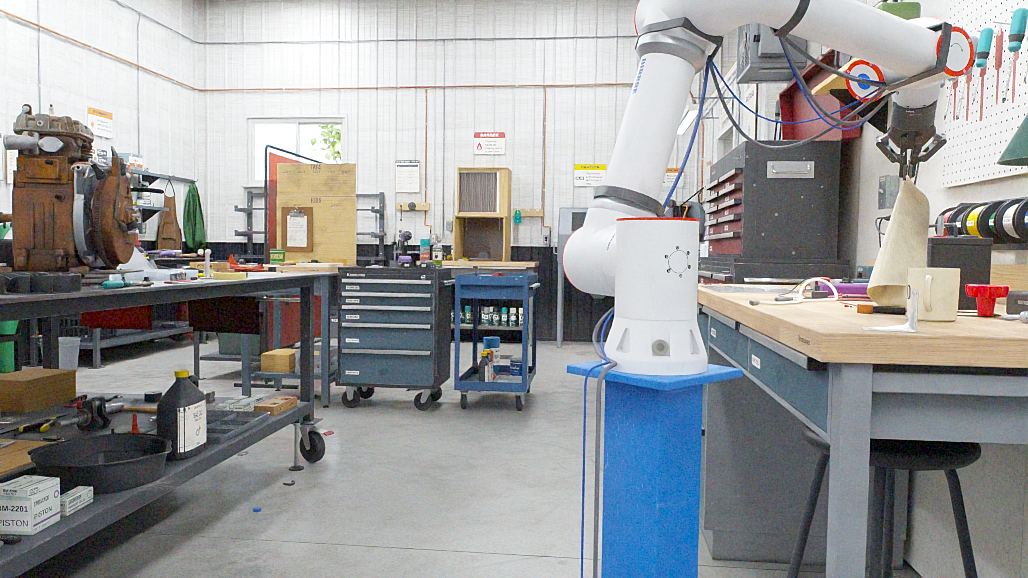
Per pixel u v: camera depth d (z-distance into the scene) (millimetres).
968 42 1191
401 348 4613
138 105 7660
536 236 8445
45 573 2284
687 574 1057
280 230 5247
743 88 5979
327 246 5216
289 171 5220
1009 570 1838
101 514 2017
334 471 3374
